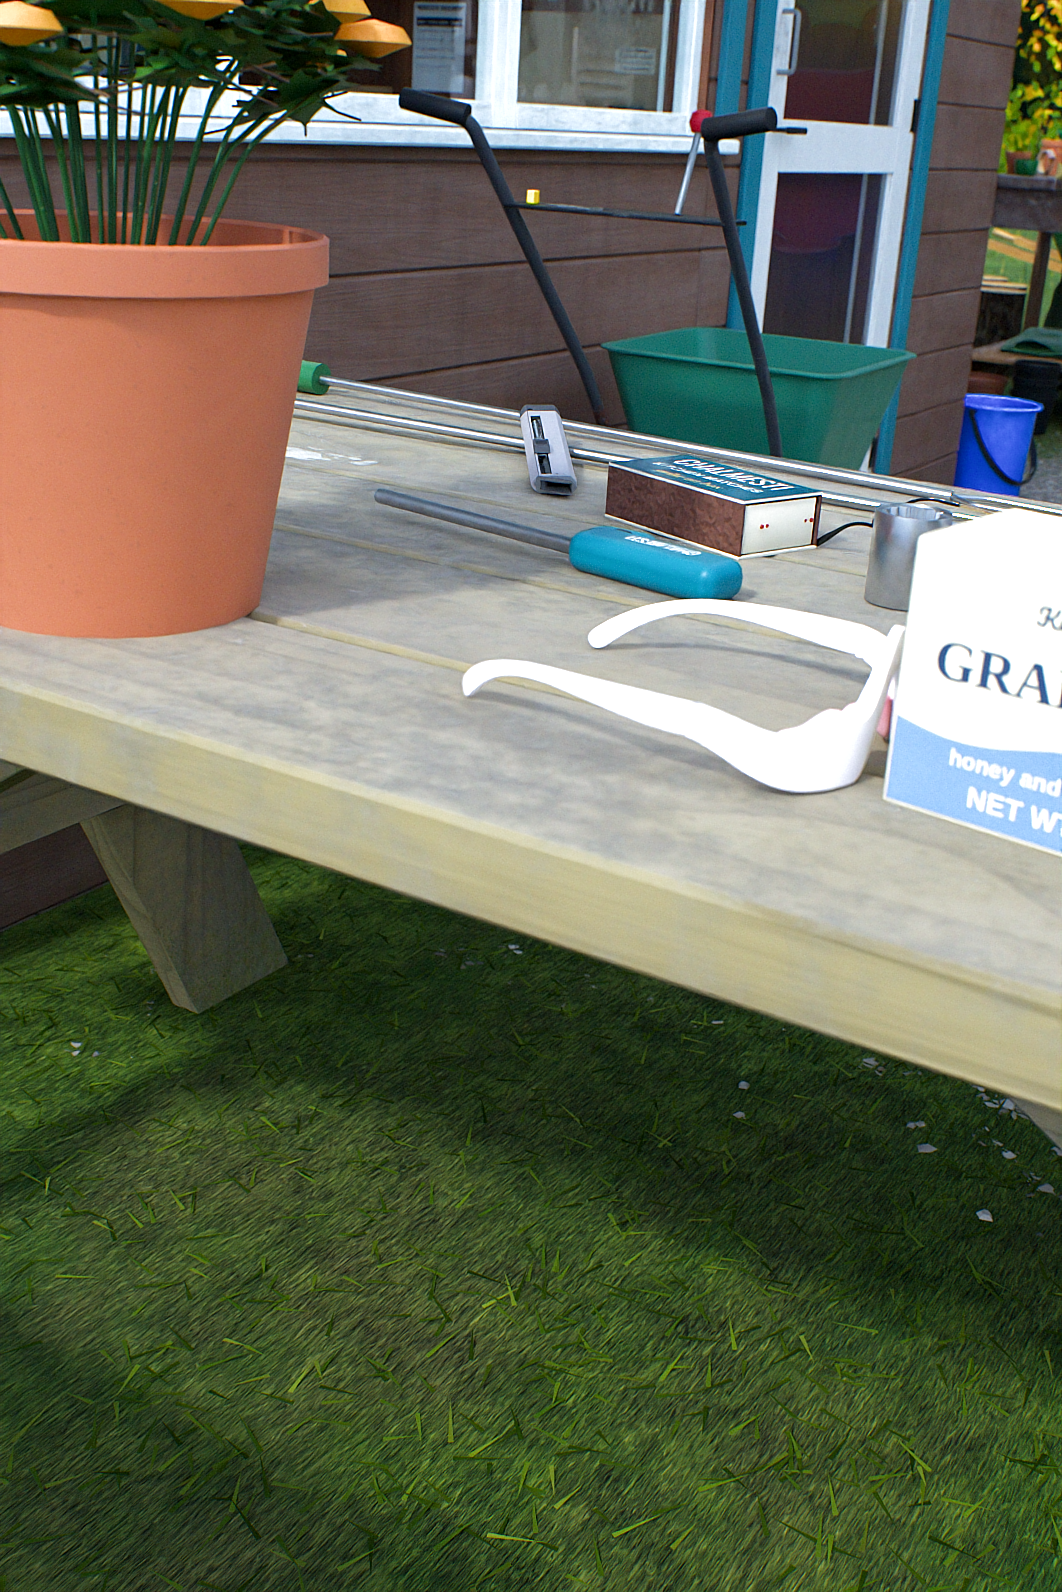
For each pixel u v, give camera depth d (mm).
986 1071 515
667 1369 1443
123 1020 1935
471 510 1050
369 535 975
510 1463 1334
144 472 731
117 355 701
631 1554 1256
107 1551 1231
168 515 746
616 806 615
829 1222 1648
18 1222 1582
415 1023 1966
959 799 613
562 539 930
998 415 4852
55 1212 1599
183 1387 1392
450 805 607
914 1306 1540
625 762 657
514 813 603
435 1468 1325
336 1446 1341
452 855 603
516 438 1220
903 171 4000
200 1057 1869
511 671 678
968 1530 1295
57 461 722
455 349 2638
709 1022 2006
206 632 784
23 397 709
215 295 702
